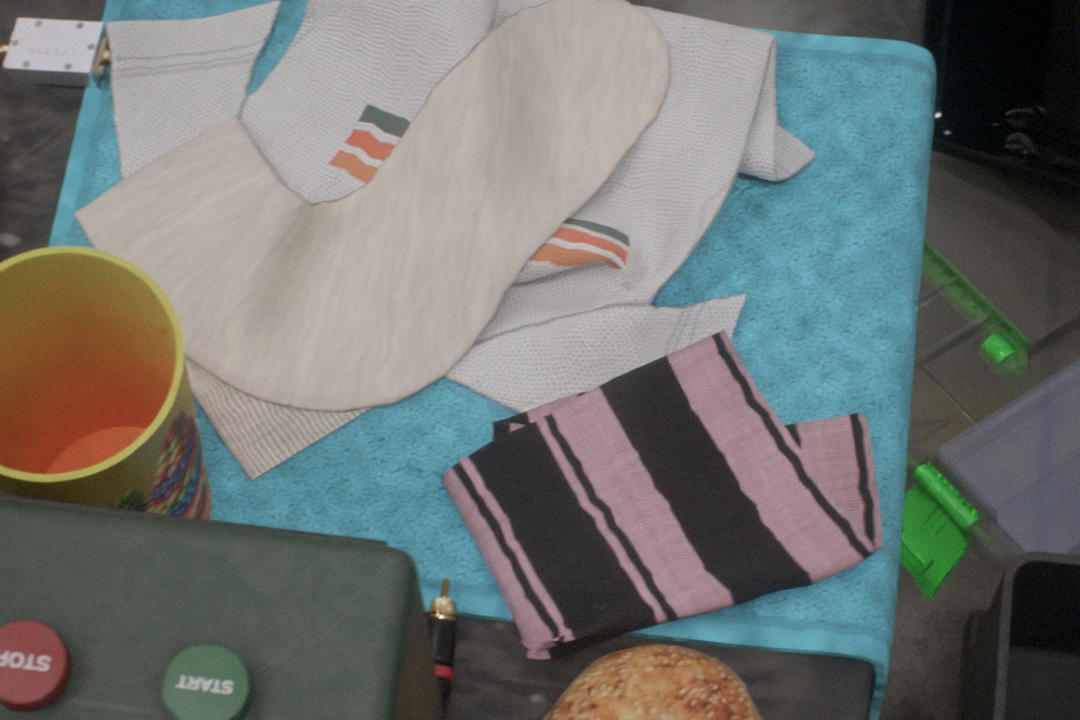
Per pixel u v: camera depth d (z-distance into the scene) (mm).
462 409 943
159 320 842
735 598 901
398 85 981
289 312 950
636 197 973
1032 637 1627
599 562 907
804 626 906
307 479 933
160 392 903
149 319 851
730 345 947
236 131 978
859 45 1002
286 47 1007
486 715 901
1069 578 1526
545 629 897
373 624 704
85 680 699
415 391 943
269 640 703
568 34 990
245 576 710
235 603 707
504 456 922
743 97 980
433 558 920
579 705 868
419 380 943
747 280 963
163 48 1001
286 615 706
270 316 944
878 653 905
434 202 946
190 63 1001
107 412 928
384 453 937
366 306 950
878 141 983
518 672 907
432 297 945
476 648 911
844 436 932
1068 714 1626
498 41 969
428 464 935
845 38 1004
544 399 937
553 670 907
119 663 701
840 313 954
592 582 903
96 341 882
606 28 991
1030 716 1626
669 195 965
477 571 918
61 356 886
